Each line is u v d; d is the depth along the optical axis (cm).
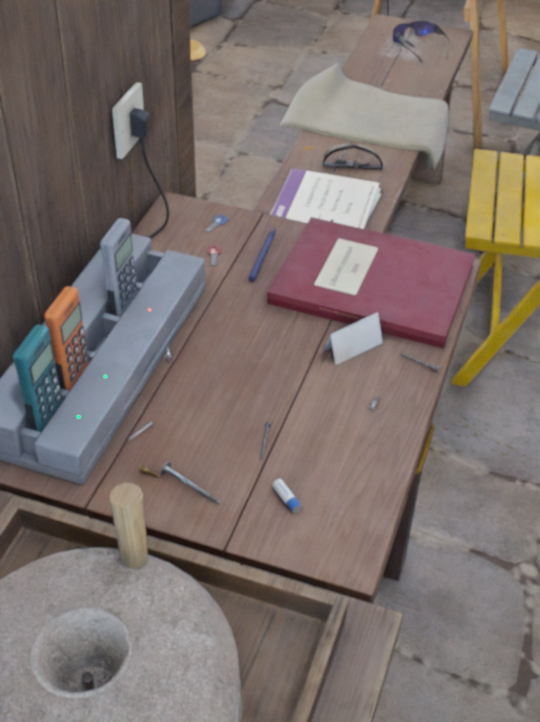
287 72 372.2
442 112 264.2
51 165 138.5
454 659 202.7
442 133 259.8
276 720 106.9
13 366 135.3
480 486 234.3
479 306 279.8
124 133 154.9
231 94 359.9
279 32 394.6
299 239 164.4
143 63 158.8
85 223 153.0
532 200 239.6
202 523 126.6
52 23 129.4
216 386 143.7
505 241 228.1
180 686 94.9
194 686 95.0
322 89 263.8
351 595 120.9
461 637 206.3
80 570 103.8
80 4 135.1
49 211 141.2
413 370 146.6
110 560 104.9
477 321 275.4
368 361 147.8
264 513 127.9
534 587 215.4
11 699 93.4
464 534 224.5
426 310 152.4
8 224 131.3
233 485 131.0
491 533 224.8
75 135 143.0
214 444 136.0
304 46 386.8
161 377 144.8
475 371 252.8
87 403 132.7
